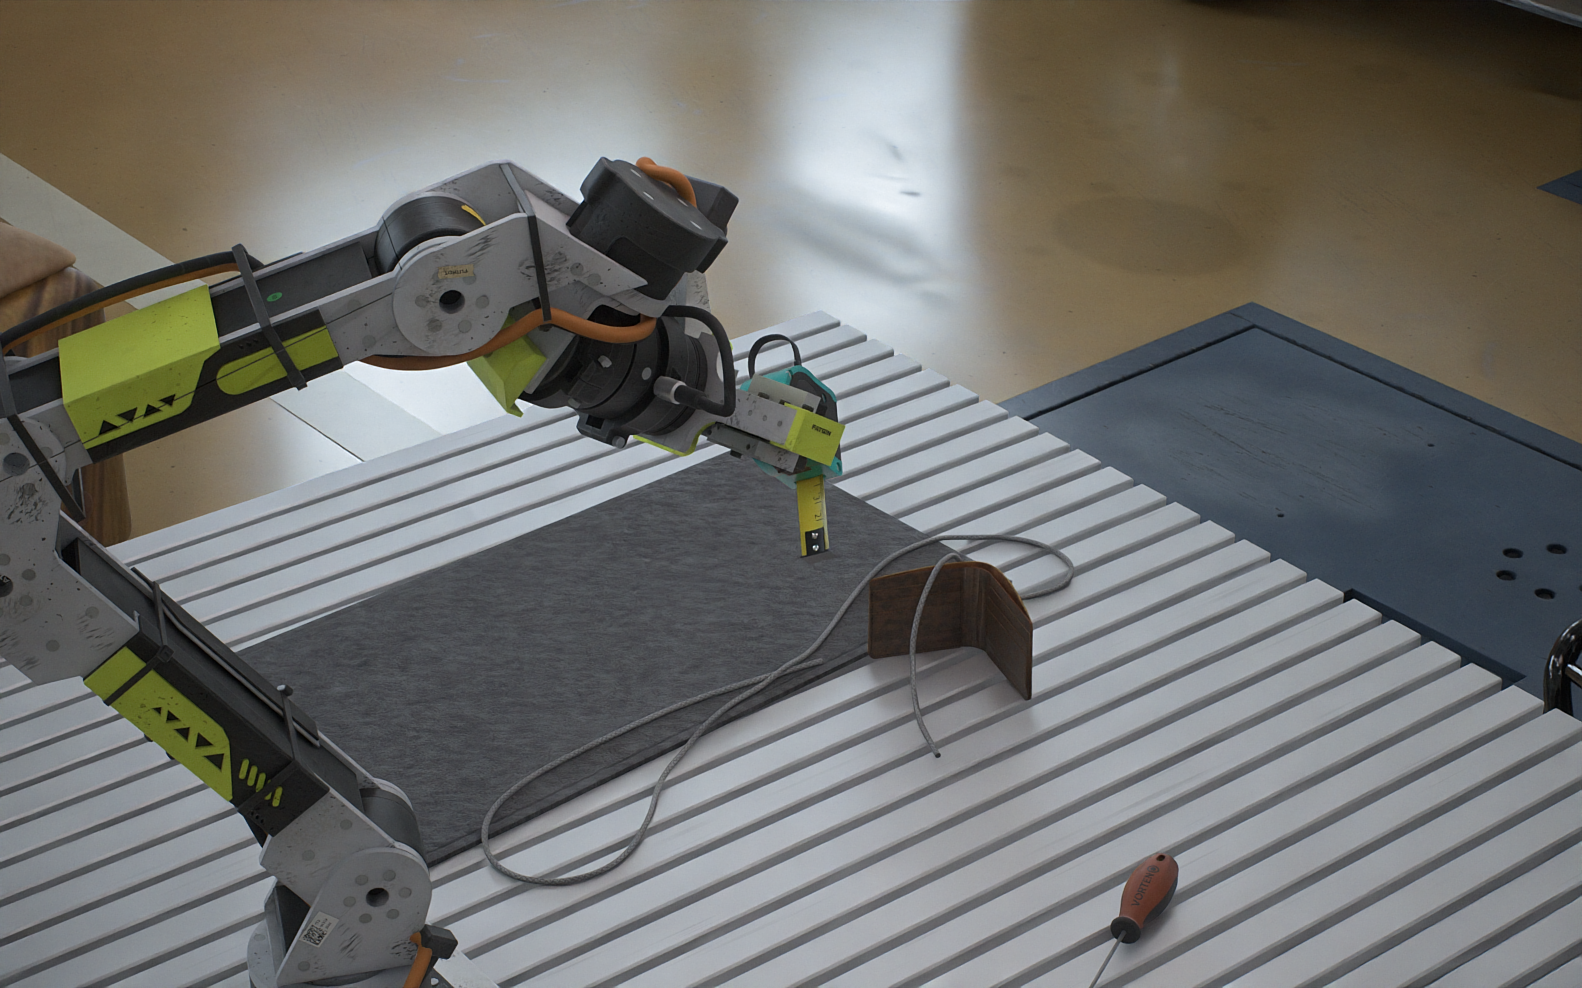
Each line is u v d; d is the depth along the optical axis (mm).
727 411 1347
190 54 5489
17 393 1307
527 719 1856
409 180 4936
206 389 1292
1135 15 5686
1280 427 4120
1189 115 5207
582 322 1316
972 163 5004
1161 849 1738
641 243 1318
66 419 1285
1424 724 1868
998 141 5095
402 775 1800
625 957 1645
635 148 5066
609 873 1716
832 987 1621
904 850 1737
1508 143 5087
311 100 5273
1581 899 1694
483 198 1353
